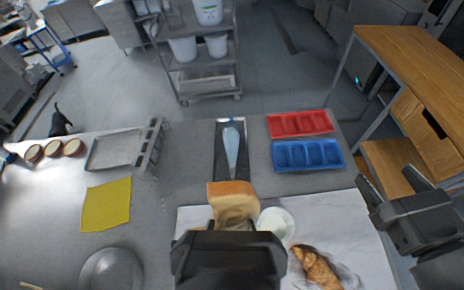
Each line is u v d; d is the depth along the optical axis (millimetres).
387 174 995
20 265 496
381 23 1482
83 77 2835
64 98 2557
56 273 483
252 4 3826
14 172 724
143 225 558
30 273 482
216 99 2163
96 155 731
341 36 2329
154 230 547
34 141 825
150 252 511
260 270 133
